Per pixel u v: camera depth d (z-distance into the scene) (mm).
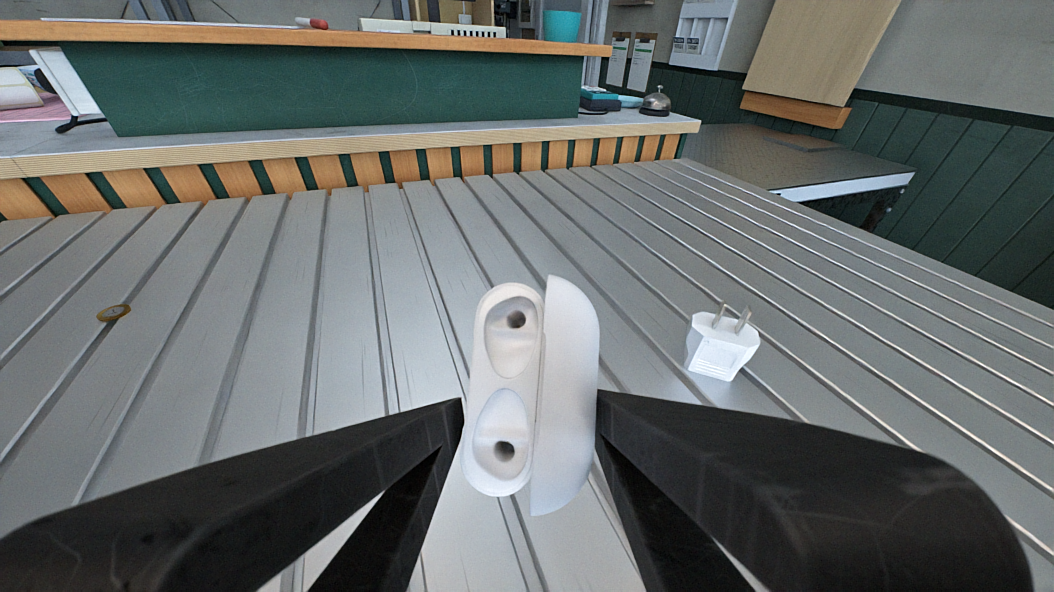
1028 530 209
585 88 984
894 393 292
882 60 1274
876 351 332
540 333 99
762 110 1645
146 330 305
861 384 298
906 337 352
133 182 547
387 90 659
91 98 509
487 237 475
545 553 189
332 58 599
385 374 296
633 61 2392
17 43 1527
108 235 430
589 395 81
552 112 819
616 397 81
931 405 283
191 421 239
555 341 80
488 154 771
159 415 241
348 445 55
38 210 518
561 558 188
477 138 707
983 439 260
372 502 205
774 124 1673
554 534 197
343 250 429
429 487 78
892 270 462
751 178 971
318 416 248
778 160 1149
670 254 464
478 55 688
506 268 415
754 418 52
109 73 501
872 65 1303
